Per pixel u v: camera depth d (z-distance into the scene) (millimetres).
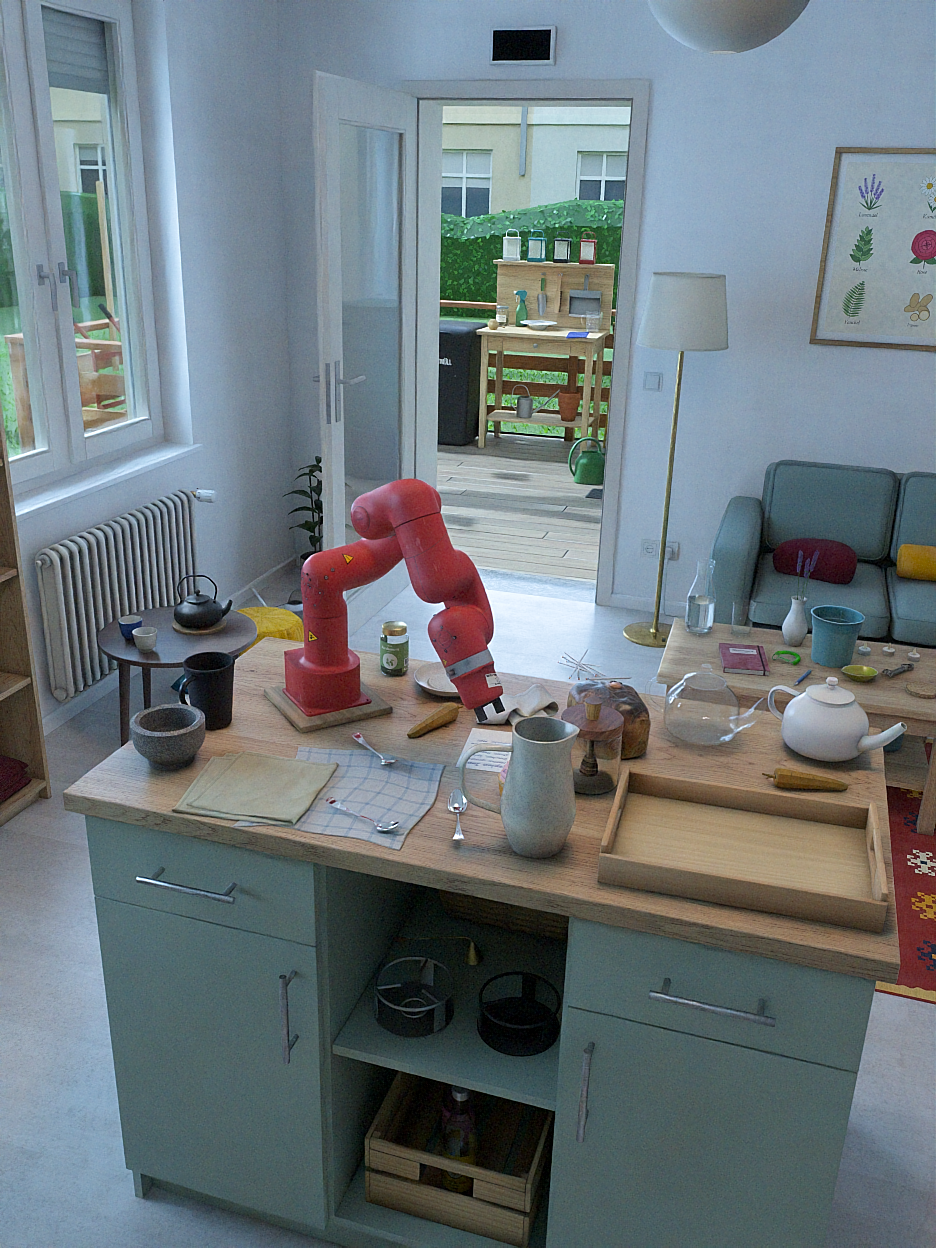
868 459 4610
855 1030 1475
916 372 4441
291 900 1701
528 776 1549
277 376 5170
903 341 4408
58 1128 2248
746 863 1587
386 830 1643
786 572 4279
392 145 4501
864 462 4619
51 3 3573
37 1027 2514
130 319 4286
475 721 2009
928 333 4370
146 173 4194
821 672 3442
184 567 4364
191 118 4214
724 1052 1552
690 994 1536
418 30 4575
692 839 1643
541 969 2002
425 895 2203
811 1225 1609
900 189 4230
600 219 15725
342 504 4454
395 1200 1951
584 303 8131
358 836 1640
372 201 4876
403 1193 1939
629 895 1521
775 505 4515
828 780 1797
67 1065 2408
